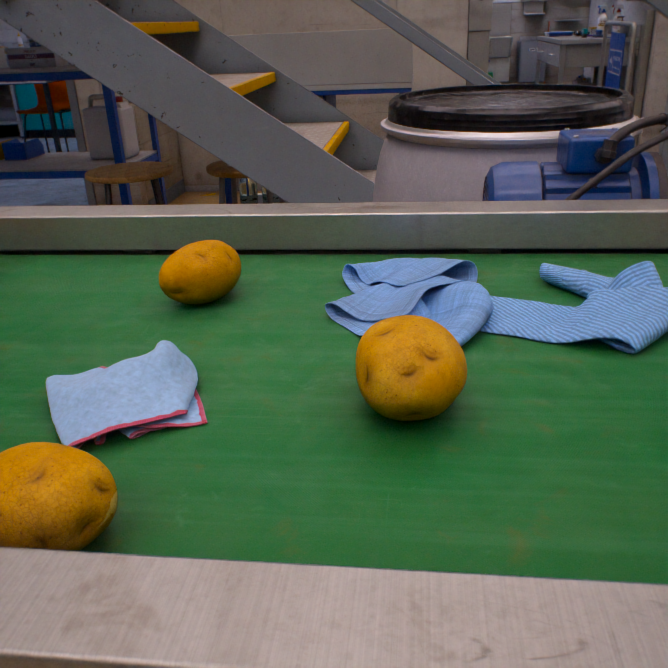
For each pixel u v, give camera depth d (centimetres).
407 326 48.4
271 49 276.8
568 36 630.4
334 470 44.6
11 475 36.3
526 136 105.2
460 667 24.9
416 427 48.9
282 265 82.8
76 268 85.0
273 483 43.6
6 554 31.3
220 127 198.6
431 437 47.6
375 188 128.5
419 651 25.6
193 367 55.8
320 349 61.1
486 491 42.0
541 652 25.4
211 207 89.9
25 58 305.2
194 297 69.5
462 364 47.9
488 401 51.7
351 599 28.1
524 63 727.0
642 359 56.9
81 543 36.5
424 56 448.3
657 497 40.8
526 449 45.8
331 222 84.9
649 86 439.7
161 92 196.5
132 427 49.7
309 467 45.0
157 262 85.8
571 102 118.3
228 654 25.9
